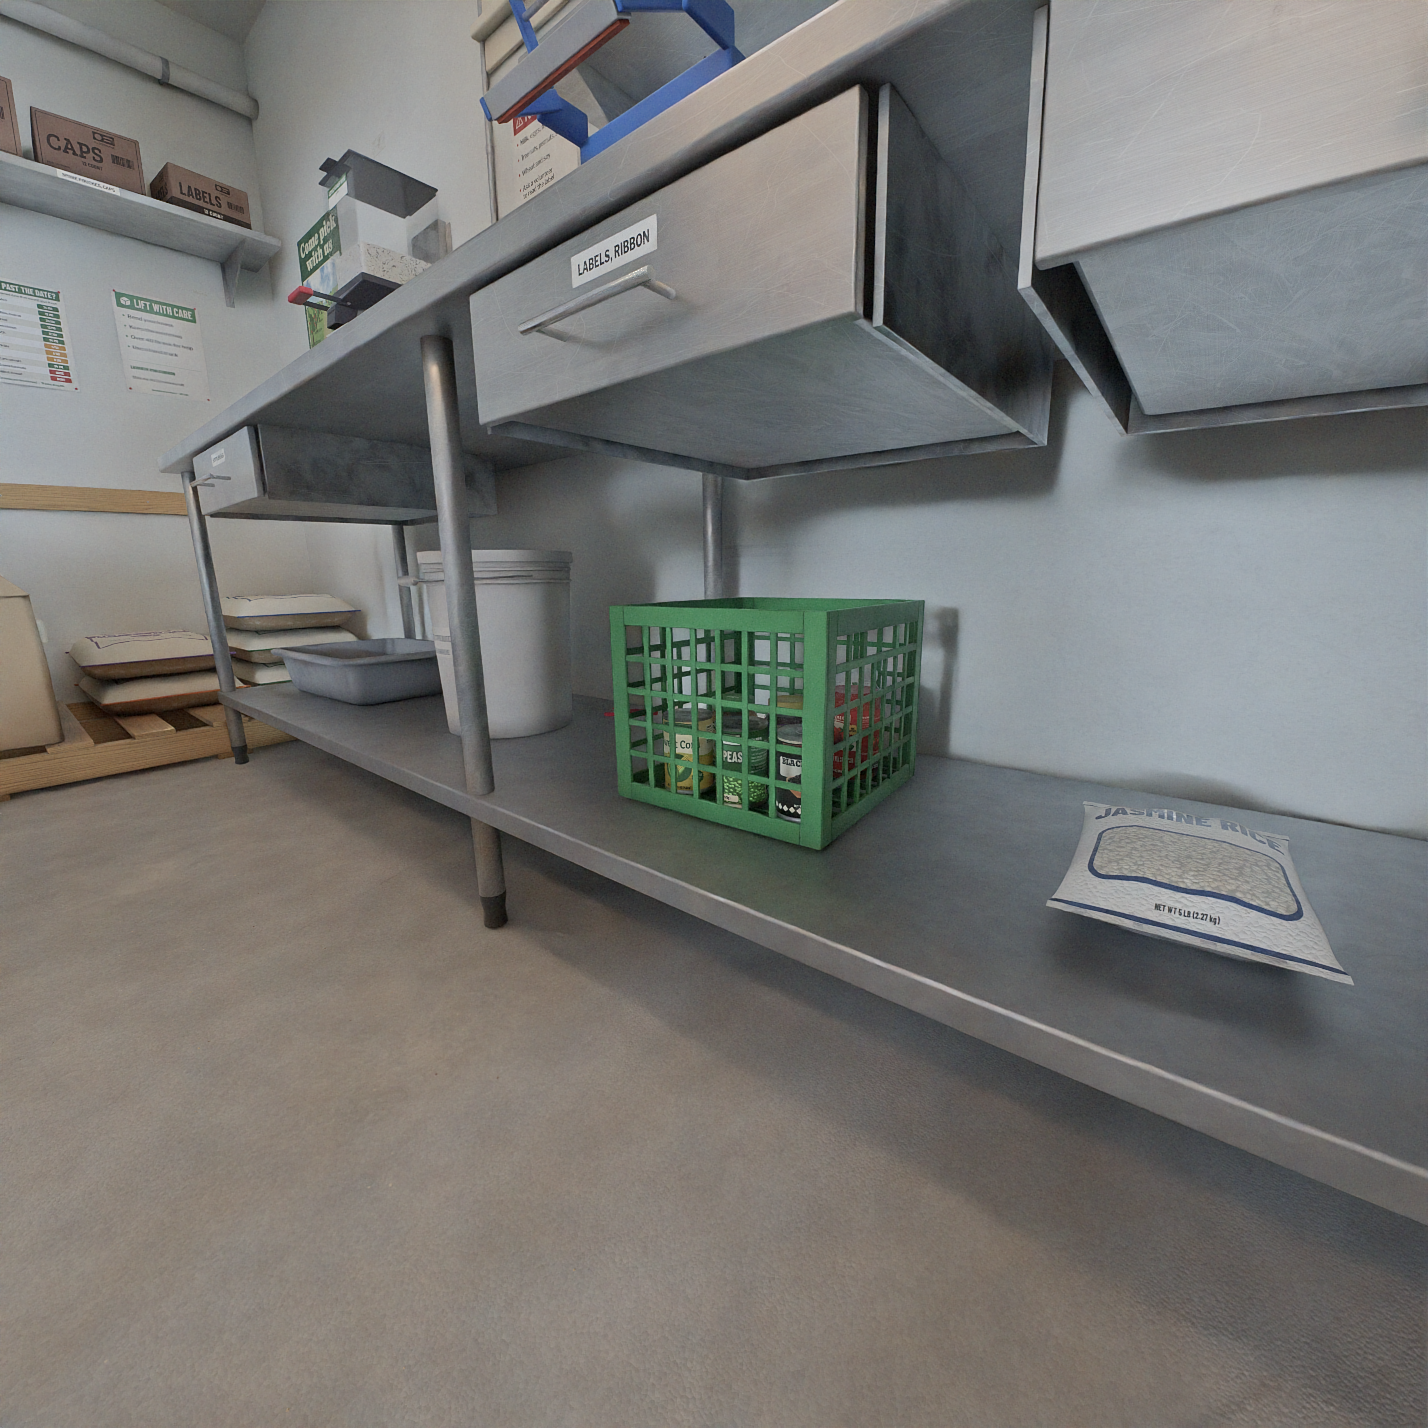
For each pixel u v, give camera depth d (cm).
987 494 99.9
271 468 121.1
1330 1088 37.1
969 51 35.4
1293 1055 39.9
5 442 210.3
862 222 39.6
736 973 86.0
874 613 75.5
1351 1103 35.9
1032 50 32.9
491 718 122.4
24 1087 65.5
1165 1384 40.2
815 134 39.6
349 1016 77.7
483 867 94.5
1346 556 74.7
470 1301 46.2
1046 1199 53.5
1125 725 93.5
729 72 41.2
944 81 37.8
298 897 107.2
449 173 172.0
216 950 91.5
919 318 45.3
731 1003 79.9
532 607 120.3
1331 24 24.8
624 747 87.1
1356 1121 34.7
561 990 82.7
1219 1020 43.4
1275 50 26.0
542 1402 40.1
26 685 159.0
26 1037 73.0
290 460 123.5
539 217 55.3
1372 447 71.4
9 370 208.0
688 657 148.0
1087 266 35.4
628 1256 49.5
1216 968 49.2
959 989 47.5
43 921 99.0
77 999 80.1
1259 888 49.7
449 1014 78.1
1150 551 87.5
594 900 105.9
